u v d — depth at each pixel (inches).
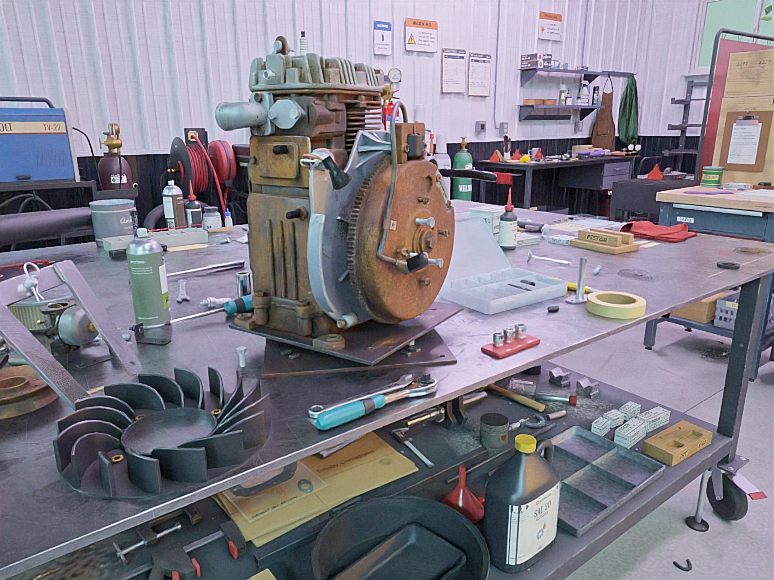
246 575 51.18
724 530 73.27
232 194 152.57
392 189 32.29
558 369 88.04
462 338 40.65
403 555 52.94
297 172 33.50
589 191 272.25
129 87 143.61
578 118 256.15
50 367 29.97
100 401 29.06
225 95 158.51
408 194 34.57
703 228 115.91
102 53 138.61
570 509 59.30
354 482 63.02
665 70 265.46
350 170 34.31
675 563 67.42
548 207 239.08
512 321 44.02
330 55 175.30
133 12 140.23
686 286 52.87
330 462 66.74
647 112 276.03
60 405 31.53
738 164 127.75
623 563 67.86
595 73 239.58
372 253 32.50
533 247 69.58
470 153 220.31
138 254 41.48
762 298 68.35
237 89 160.17
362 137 34.84
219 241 73.21
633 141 277.01
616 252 65.58
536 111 237.98
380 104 37.48
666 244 70.58
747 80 123.82
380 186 33.08
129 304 48.89
